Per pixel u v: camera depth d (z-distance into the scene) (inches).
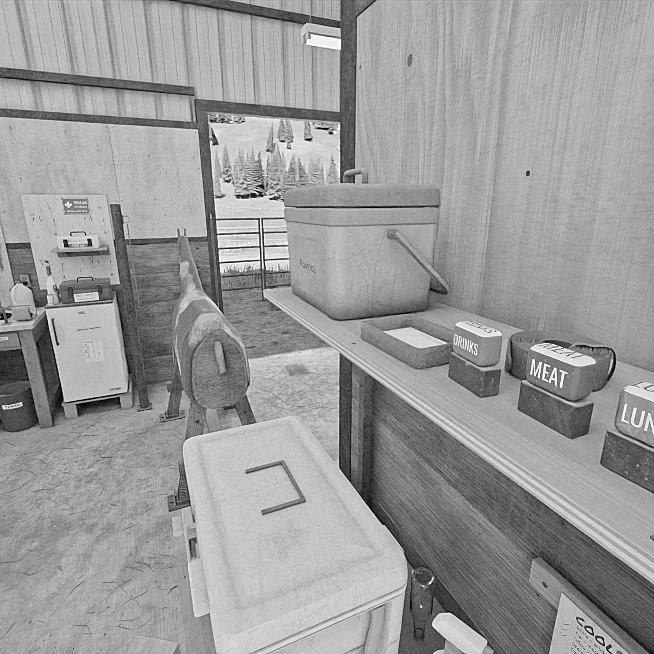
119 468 112.25
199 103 146.69
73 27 129.60
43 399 130.44
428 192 28.66
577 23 22.13
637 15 19.54
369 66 41.27
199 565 29.11
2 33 123.04
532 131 25.39
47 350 144.25
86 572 80.45
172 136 146.03
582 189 22.97
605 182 21.79
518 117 26.19
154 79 142.47
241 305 294.13
